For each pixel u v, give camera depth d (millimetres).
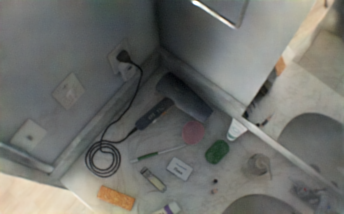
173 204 968
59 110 786
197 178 1035
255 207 1137
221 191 1022
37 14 510
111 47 808
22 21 490
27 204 1819
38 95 666
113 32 767
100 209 1000
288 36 611
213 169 1045
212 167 1047
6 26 465
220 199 1014
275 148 1065
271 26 622
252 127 1056
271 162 1053
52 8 532
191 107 1045
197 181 1032
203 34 830
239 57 803
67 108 805
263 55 724
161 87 1051
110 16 709
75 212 1809
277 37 637
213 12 632
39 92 662
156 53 1064
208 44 856
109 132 1081
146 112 1104
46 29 555
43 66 618
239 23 601
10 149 671
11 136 669
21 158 731
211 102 1118
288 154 1031
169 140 1074
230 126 1007
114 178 1032
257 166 926
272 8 578
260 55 732
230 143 1072
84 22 641
